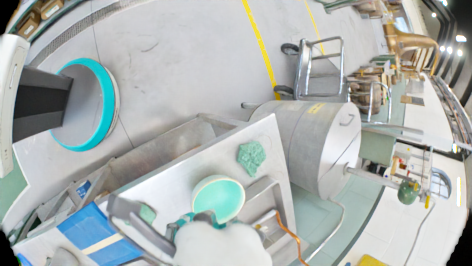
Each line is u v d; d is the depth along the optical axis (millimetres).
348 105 595
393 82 2207
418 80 1404
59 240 177
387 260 277
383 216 500
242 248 97
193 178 369
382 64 2684
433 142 730
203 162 374
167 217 352
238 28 1219
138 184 310
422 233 211
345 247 497
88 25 639
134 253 305
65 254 167
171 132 969
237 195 373
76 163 792
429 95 1241
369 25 3093
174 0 919
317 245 591
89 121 645
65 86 485
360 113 1975
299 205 893
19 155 381
